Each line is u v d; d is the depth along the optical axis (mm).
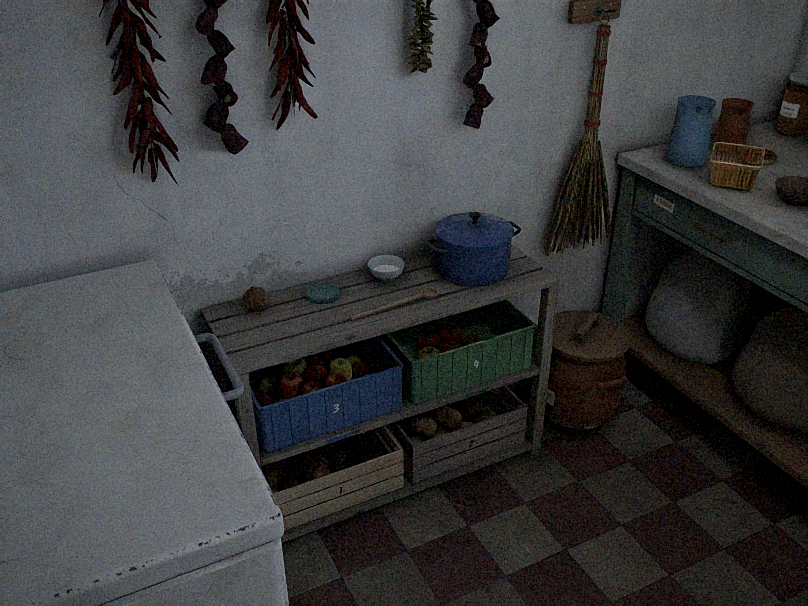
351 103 2022
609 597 2078
